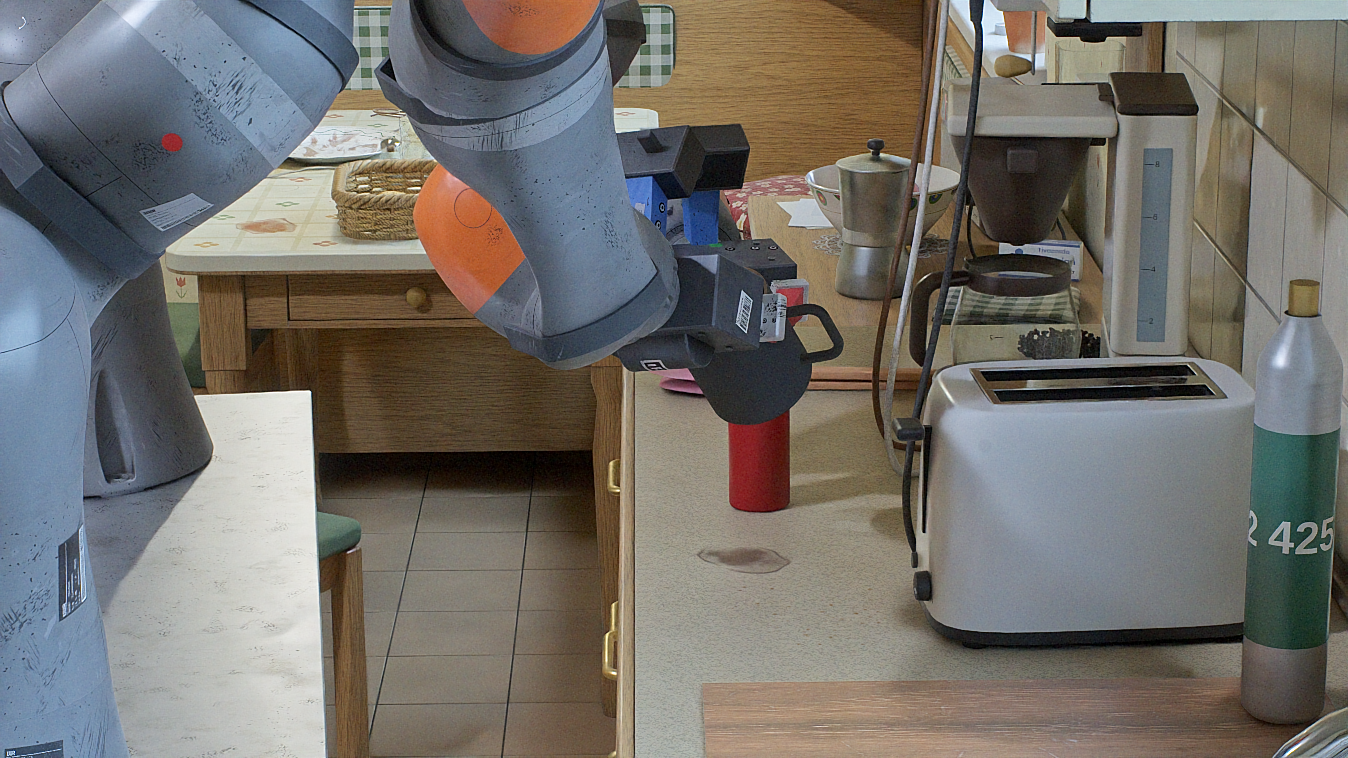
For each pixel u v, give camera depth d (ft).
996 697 7.070
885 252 11.313
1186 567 7.353
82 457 5.357
